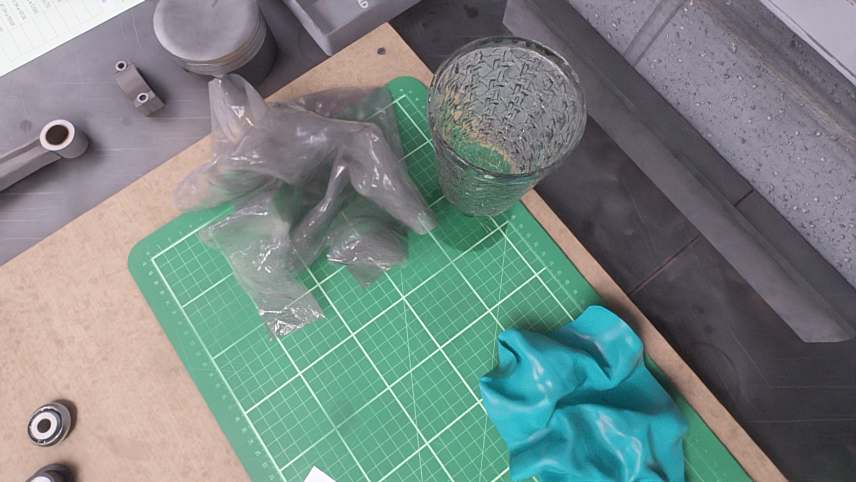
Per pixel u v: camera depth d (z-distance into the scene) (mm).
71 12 451
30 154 401
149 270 366
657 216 402
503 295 363
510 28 446
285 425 338
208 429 339
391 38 425
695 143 420
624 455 303
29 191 404
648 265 391
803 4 175
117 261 370
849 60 174
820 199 371
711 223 381
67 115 423
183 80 433
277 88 432
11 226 396
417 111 404
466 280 366
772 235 398
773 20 318
